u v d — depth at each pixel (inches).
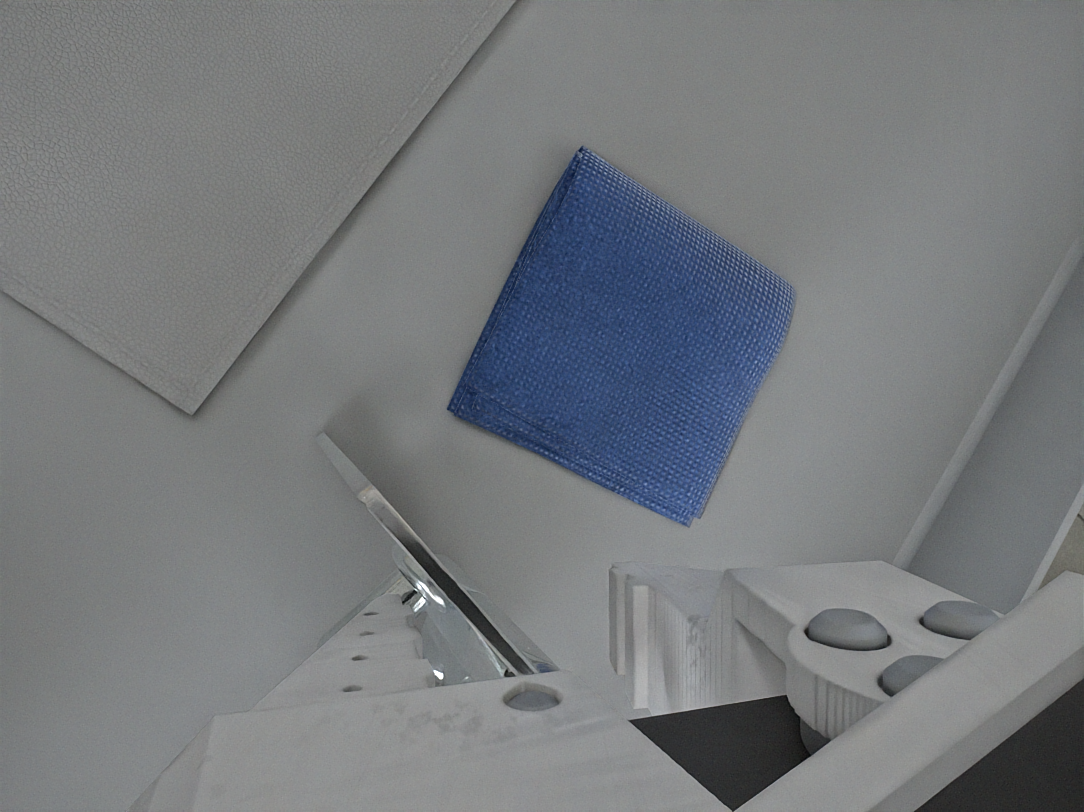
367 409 7.10
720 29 8.17
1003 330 9.60
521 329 7.38
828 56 8.62
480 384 7.29
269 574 6.86
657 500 8.03
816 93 8.59
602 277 7.54
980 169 9.40
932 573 8.74
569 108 7.64
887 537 9.10
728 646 3.05
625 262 7.54
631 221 7.51
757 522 8.51
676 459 7.99
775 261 8.48
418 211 7.19
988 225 9.47
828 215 8.69
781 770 2.13
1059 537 7.80
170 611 6.61
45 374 6.25
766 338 8.11
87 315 6.24
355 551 7.10
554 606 7.76
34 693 6.29
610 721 2.09
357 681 3.10
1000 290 9.56
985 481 8.93
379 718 2.13
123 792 6.53
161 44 6.35
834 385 8.79
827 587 2.81
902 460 9.14
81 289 6.22
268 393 6.81
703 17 8.10
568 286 7.49
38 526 6.27
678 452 8.00
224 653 6.76
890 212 8.97
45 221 6.12
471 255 7.37
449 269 7.30
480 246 7.40
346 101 6.84
